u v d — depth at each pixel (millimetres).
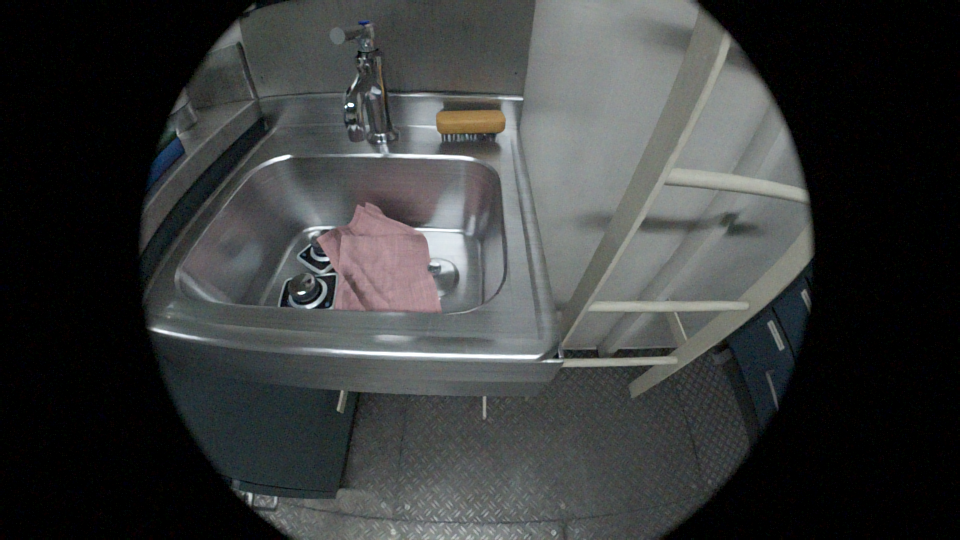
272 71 375
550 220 602
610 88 402
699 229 589
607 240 422
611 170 510
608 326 961
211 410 327
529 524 743
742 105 400
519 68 384
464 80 397
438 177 402
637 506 764
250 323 215
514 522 751
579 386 1015
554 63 380
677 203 562
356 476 805
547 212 586
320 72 382
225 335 205
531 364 211
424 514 753
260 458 417
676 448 872
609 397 990
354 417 906
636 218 346
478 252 436
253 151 382
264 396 447
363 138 312
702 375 1039
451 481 814
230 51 334
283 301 347
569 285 780
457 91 409
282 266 405
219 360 228
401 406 951
